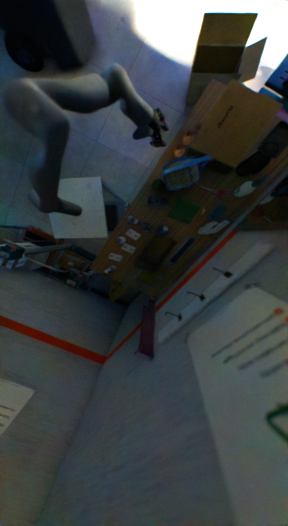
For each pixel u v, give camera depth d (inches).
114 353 44.18
